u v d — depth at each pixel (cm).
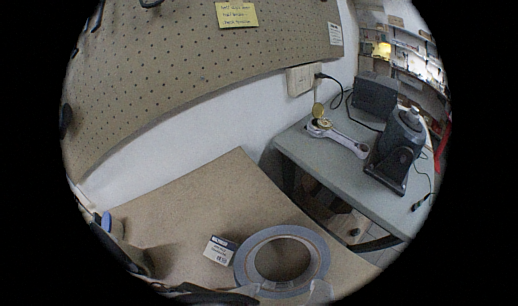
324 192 52.2
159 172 22.7
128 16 6.1
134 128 15.0
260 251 10.6
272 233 10.2
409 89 86.2
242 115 30.5
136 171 18.6
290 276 5.9
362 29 198.3
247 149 35.8
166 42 13.5
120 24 5.8
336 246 7.9
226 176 23.9
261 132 36.3
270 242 11.7
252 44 22.0
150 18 9.5
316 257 6.3
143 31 10.0
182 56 16.2
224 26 17.1
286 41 25.8
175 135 22.8
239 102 28.7
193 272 6.2
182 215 16.3
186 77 18.1
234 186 21.6
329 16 30.6
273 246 11.0
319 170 24.4
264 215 15.8
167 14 11.0
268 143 40.0
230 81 22.9
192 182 23.4
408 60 64.9
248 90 28.7
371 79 30.6
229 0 15.1
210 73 20.2
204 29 16.1
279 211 15.9
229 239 12.7
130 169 17.4
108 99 9.9
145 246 7.2
